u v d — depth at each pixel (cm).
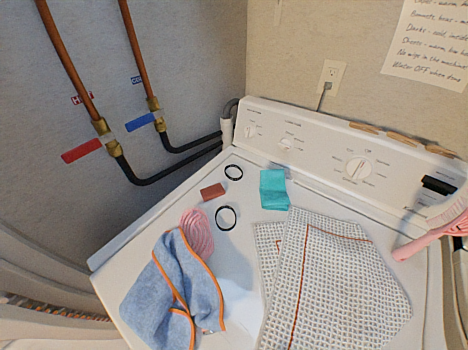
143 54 35.9
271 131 52.9
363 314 23.3
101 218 43.8
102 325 35.8
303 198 44.5
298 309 25.9
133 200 50.5
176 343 23.0
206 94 57.2
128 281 30.7
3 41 18.1
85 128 32.8
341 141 41.3
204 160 72.3
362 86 46.9
